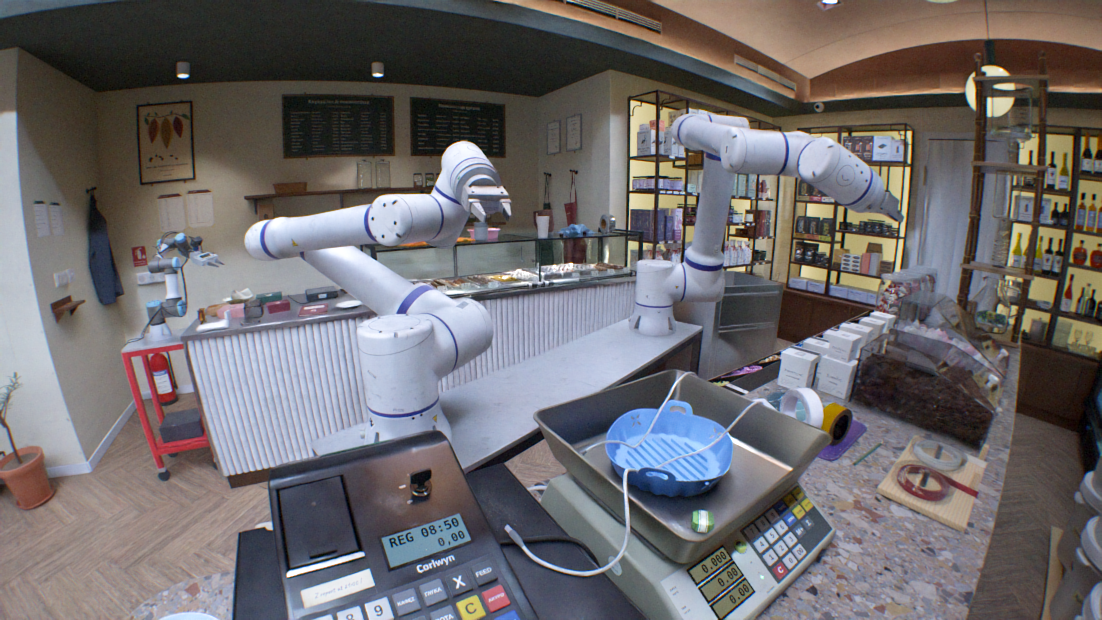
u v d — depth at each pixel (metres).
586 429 0.657
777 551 0.452
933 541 0.464
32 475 1.374
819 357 1.020
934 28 2.572
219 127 2.705
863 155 3.289
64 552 1.189
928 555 0.442
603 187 3.396
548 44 2.569
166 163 2.542
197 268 2.841
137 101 2.316
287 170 3.061
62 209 1.789
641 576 0.420
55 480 1.617
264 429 1.926
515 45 2.583
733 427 0.643
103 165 2.283
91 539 1.318
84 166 2.046
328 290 2.358
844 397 0.956
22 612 0.829
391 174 3.511
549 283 2.672
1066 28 1.609
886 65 3.318
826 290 3.818
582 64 2.985
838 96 3.866
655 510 0.491
